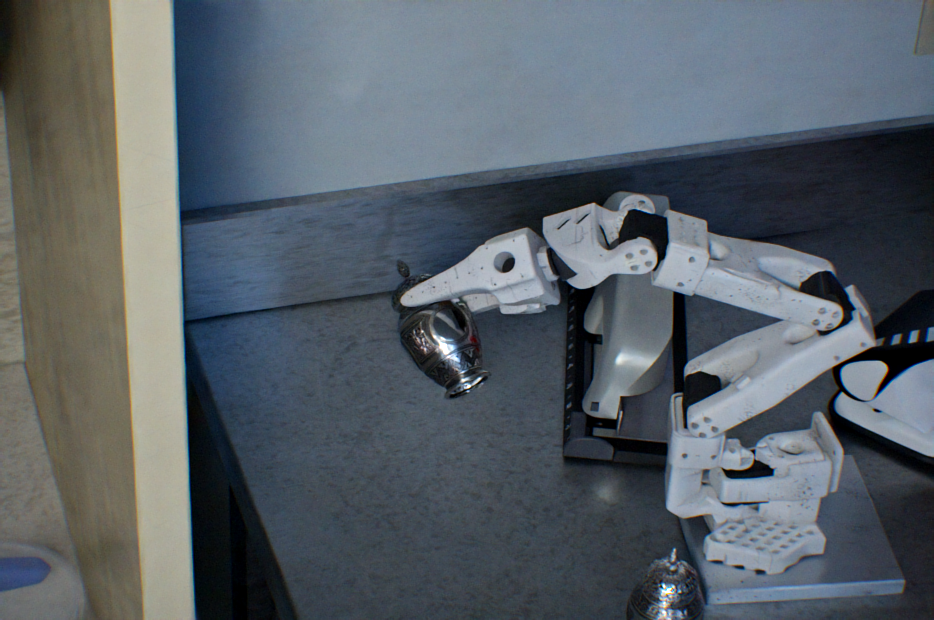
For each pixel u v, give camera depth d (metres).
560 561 1.546
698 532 1.558
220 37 1.649
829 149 1.880
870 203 1.932
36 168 1.436
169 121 1.040
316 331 1.765
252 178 1.734
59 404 1.522
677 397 1.523
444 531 1.567
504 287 1.408
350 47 1.692
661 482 1.626
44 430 1.675
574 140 1.815
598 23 1.754
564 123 1.802
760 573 1.524
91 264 1.212
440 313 1.446
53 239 1.394
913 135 1.902
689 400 1.479
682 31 1.786
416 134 1.760
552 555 1.551
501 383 1.719
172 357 1.122
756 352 1.477
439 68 1.730
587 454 1.637
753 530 1.538
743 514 1.550
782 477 1.524
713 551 1.528
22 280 1.667
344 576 1.521
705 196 1.866
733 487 1.520
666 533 1.577
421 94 1.739
